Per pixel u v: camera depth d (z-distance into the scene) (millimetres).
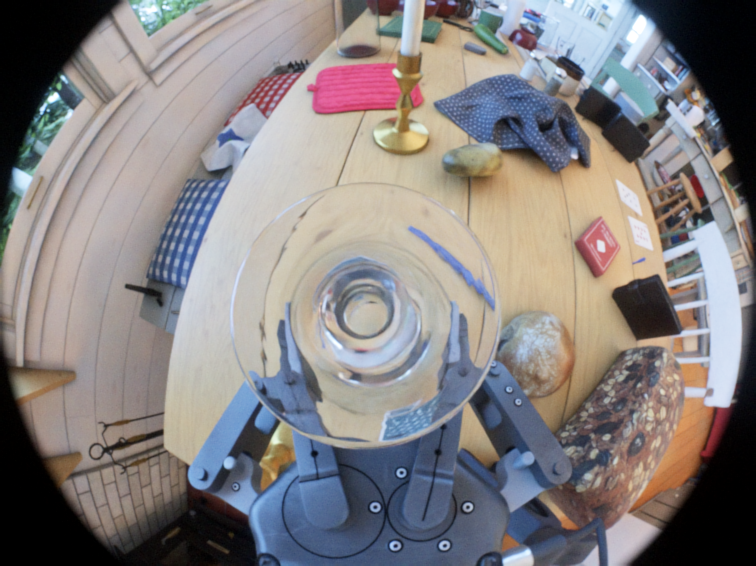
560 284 263
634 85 319
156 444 634
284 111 346
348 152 316
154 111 451
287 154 316
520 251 275
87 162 279
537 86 397
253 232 282
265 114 720
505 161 314
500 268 269
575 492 119
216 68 613
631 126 272
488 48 449
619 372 200
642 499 550
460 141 322
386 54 406
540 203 295
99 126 258
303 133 327
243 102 742
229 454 60
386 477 57
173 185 676
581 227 287
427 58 404
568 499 128
